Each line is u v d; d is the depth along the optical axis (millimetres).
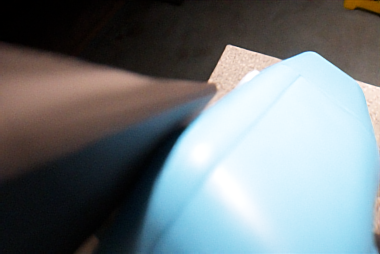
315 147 51
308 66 95
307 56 115
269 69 74
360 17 1336
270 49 1386
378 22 1282
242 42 1481
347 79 119
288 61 89
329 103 69
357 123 66
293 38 1386
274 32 1455
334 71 119
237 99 55
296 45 1350
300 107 60
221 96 341
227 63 374
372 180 52
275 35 1438
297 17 1473
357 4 1333
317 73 93
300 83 71
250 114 51
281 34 1429
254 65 357
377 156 62
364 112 82
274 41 1413
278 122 53
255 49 1418
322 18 1411
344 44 1263
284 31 1436
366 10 1353
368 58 1176
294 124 54
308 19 1438
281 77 69
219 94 344
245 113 51
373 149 61
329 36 1321
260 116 52
